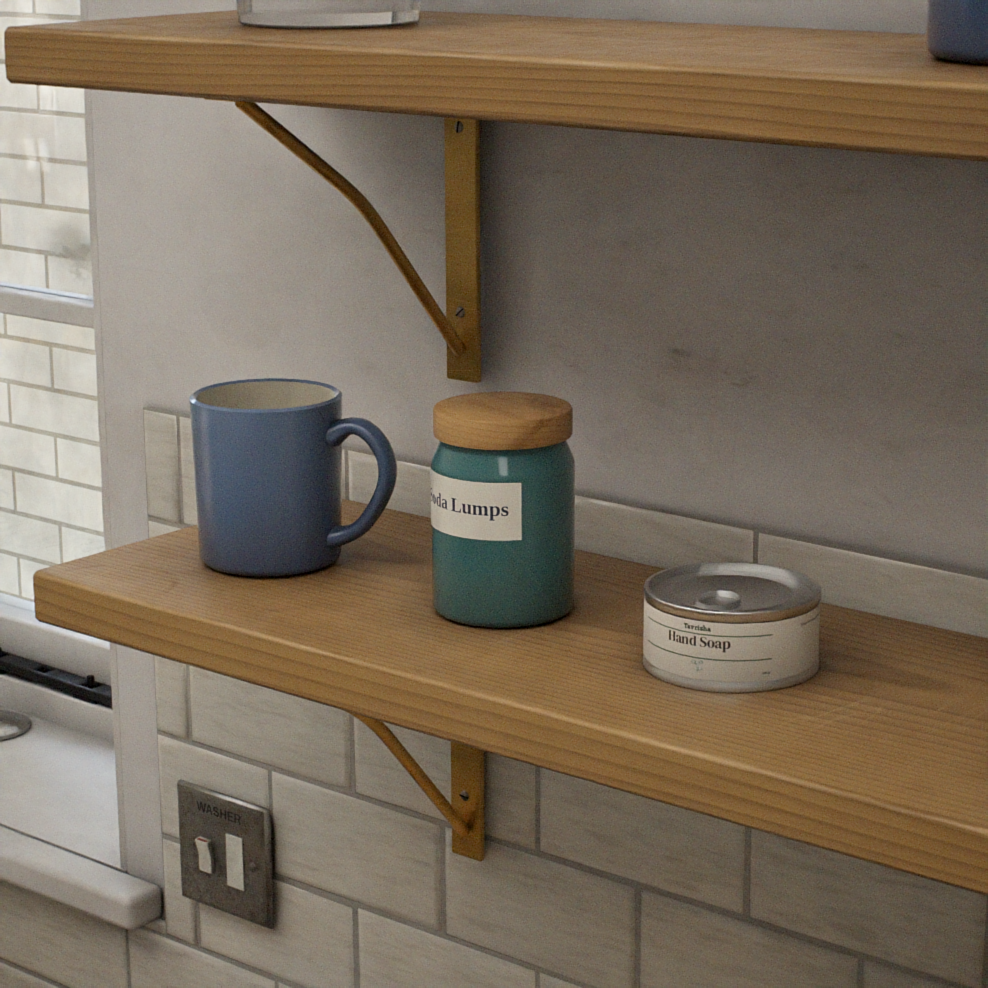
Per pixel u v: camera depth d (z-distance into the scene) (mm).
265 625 1251
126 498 1654
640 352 1347
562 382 1387
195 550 1388
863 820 1019
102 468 1664
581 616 1263
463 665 1187
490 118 1075
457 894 1517
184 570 1349
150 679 1676
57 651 2047
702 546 1340
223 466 1317
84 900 1717
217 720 1631
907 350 1237
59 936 1794
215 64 1177
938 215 1210
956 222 1205
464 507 1228
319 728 1568
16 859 1761
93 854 1763
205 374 1578
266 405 1384
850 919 1325
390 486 1327
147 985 1738
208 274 1558
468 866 1506
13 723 2011
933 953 1294
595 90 1033
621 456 1371
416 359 1456
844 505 1281
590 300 1363
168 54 1196
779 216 1271
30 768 1932
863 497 1272
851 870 1318
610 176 1336
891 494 1261
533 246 1381
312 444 1319
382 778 1539
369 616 1265
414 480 1470
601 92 1031
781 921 1356
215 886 1650
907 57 1038
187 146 1547
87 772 1923
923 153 940
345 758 1559
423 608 1278
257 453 1309
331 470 1335
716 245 1300
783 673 1149
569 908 1458
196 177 1547
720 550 1332
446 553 1243
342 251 1478
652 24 1253
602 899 1440
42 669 2051
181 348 1588
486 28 1229
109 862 1749
